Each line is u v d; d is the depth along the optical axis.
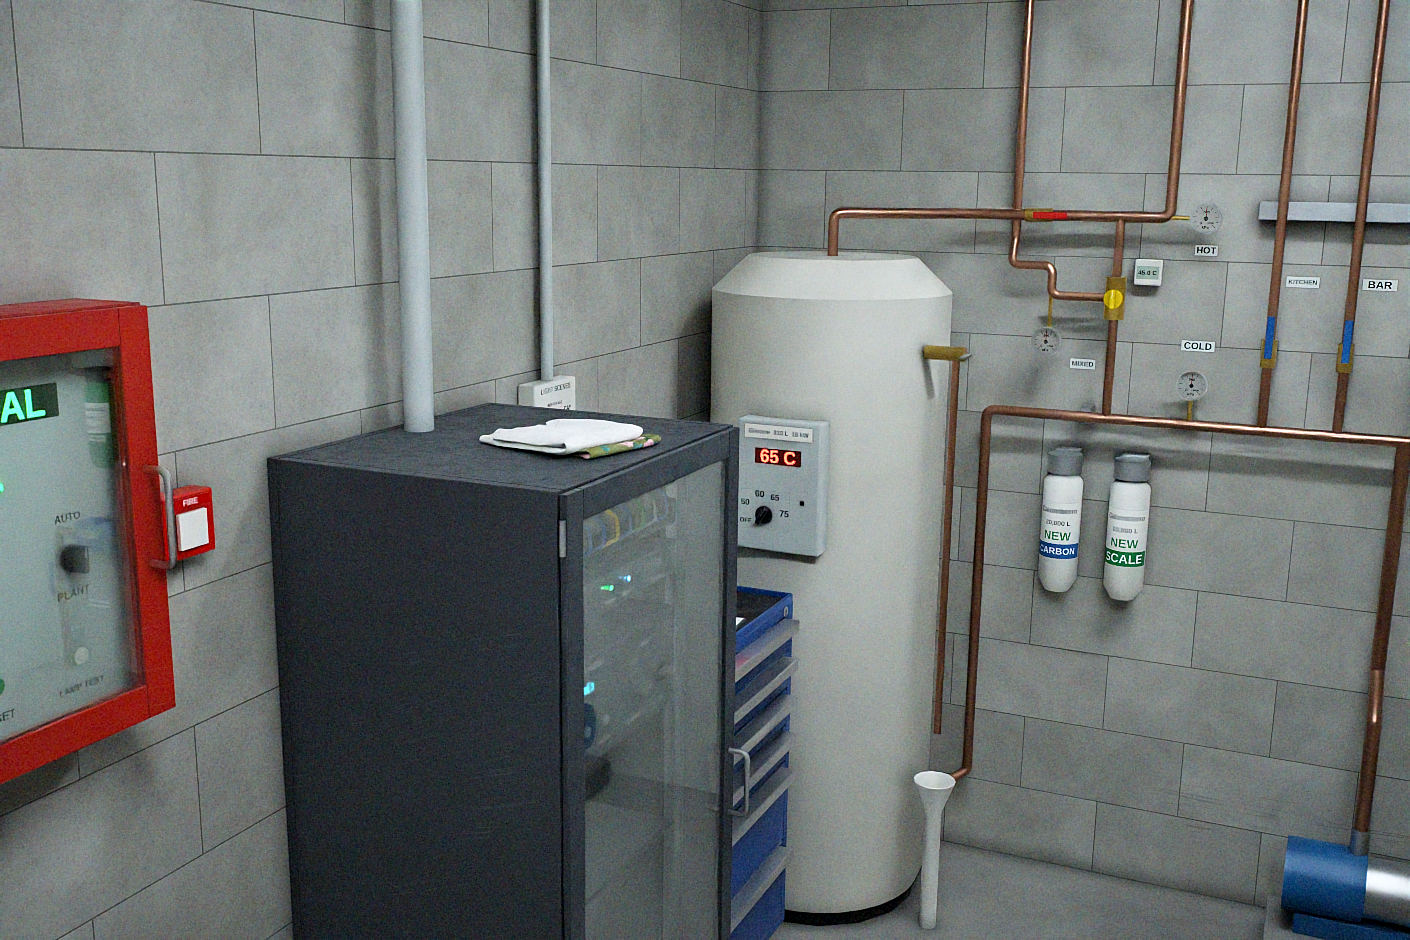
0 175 1.609
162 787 1.936
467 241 2.481
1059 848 3.675
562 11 2.697
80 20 1.688
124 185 1.773
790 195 3.645
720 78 3.395
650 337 3.185
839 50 3.519
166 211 1.840
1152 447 3.382
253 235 1.992
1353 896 3.119
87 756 1.810
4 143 1.609
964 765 3.656
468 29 2.420
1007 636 3.625
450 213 2.425
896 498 3.156
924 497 3.218
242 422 2.009
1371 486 3.195
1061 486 3.376
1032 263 3.341
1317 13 3.061
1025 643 3.609
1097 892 3.544
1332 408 3.198
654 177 3.124
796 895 3.331
